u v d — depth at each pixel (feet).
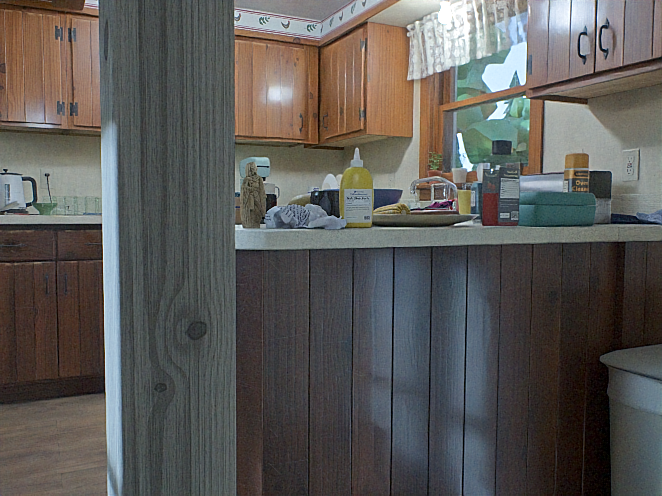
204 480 2.721
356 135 11.247
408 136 11.287
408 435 4.331
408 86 11.219
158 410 2.611
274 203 5.348
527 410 4.824
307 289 3.910
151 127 2.525
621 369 4.655
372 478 4.220
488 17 9.868
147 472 2.607
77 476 7.014
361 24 10.963
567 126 8.050
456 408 4.507
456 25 9.671
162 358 2.604
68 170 11.417
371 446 4.200
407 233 4.080
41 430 8.458
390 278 4.182
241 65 11.663
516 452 4.800
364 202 4.096
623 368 4.594
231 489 2.780
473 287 4.506
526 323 4.761
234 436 2.774
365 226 4.121
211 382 2.707
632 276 5.153
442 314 4.397
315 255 3.920
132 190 2.507
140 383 2.570
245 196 3.930
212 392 2.712
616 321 5.187
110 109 2.512
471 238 4.321
